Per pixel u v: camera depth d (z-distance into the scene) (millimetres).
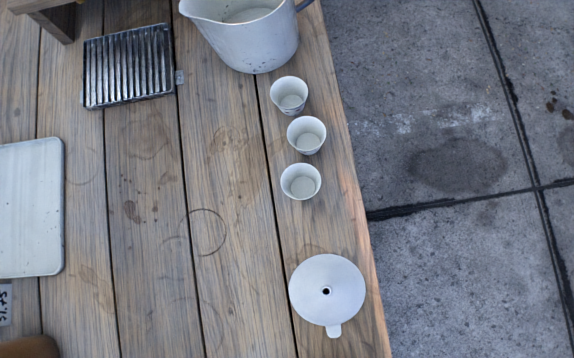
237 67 687
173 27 742
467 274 1334
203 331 616
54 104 726
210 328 614
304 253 630
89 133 705
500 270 1328
